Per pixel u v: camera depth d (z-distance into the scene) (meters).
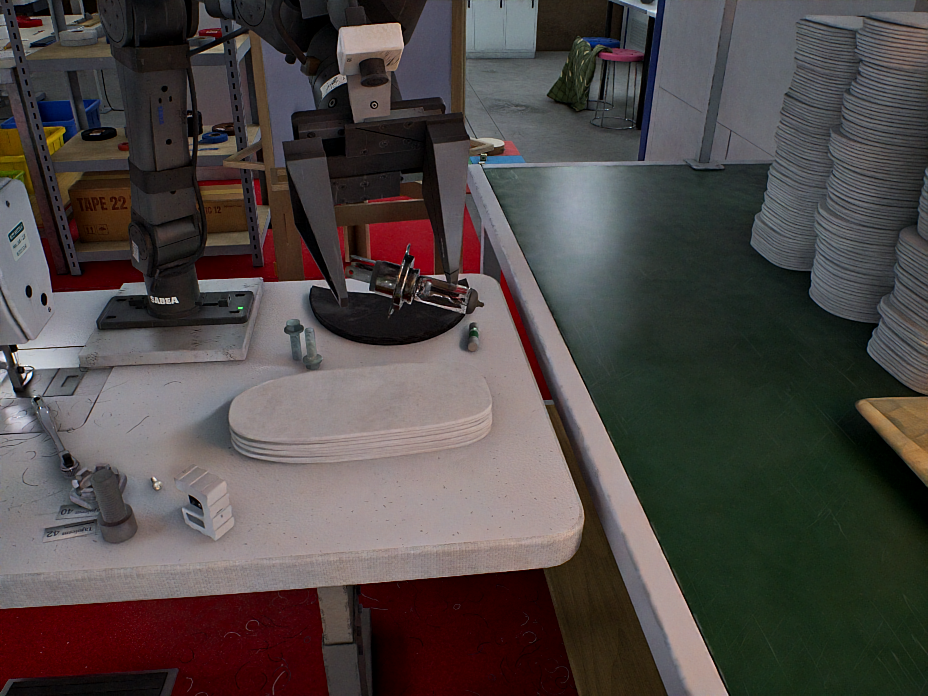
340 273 0.470
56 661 1.373
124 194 2.762
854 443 0.756
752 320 0.981
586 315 0.985
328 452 0.726
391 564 0.642
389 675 1.372
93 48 2.570
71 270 2.797
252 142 2.796
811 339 0.940
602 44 4.960
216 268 2.878
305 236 0.501
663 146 2.407
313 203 0.458
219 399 0.824
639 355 0.900
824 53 0.977
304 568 0.632
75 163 2.594
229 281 1.036
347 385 0.789
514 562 0.660
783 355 0.905
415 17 0.490
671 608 0.574
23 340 0.771
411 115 0.477
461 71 2.211
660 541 0.636
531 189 1.414
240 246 2.840
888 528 0.650
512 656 1.411
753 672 0.525
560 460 0.743
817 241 1.011
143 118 0.757
